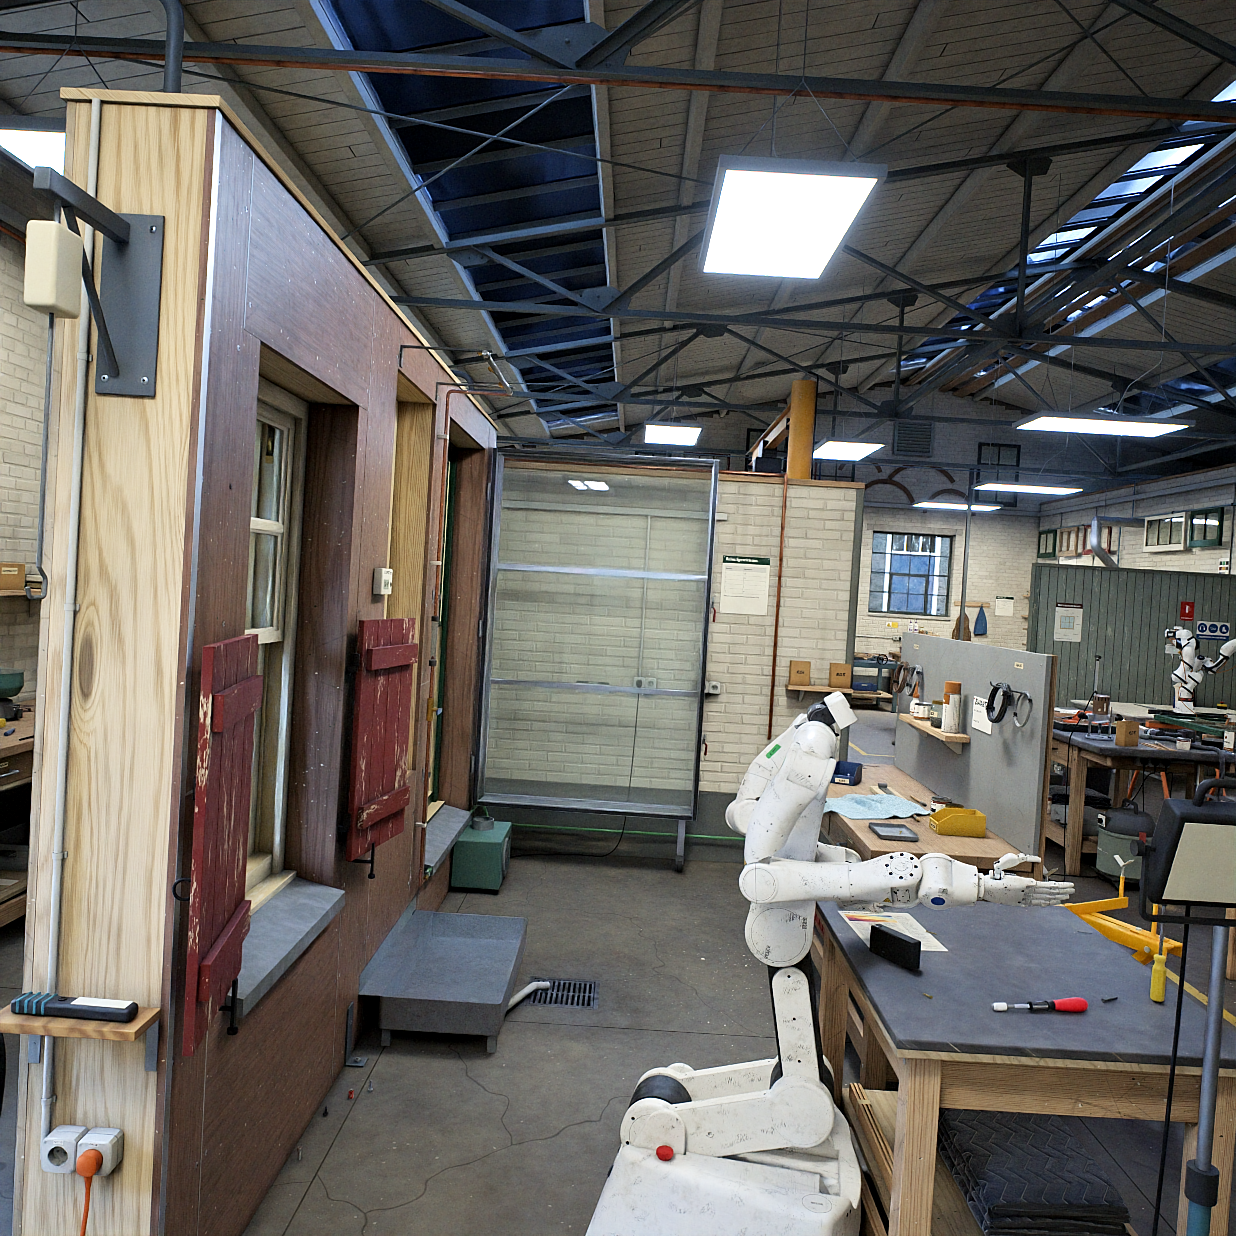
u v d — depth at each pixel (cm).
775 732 624.1
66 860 200.0
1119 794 736.4
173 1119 205.4
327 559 310.8
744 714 624.4
